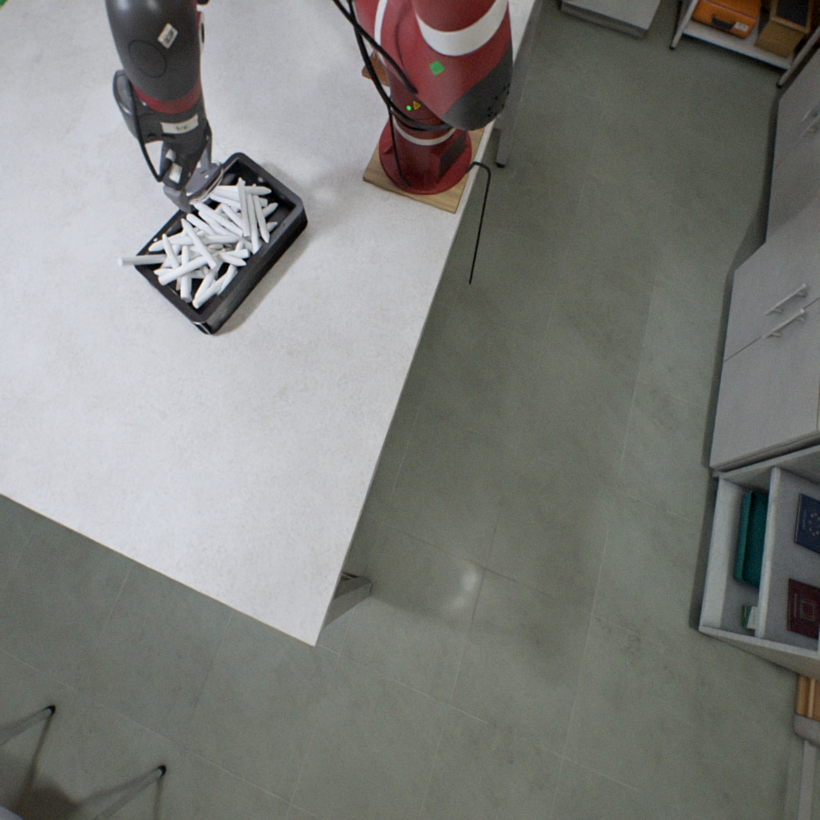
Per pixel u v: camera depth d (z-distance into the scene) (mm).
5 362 821
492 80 540
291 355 839
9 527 1538
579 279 1856
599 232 1921
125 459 779
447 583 1528
